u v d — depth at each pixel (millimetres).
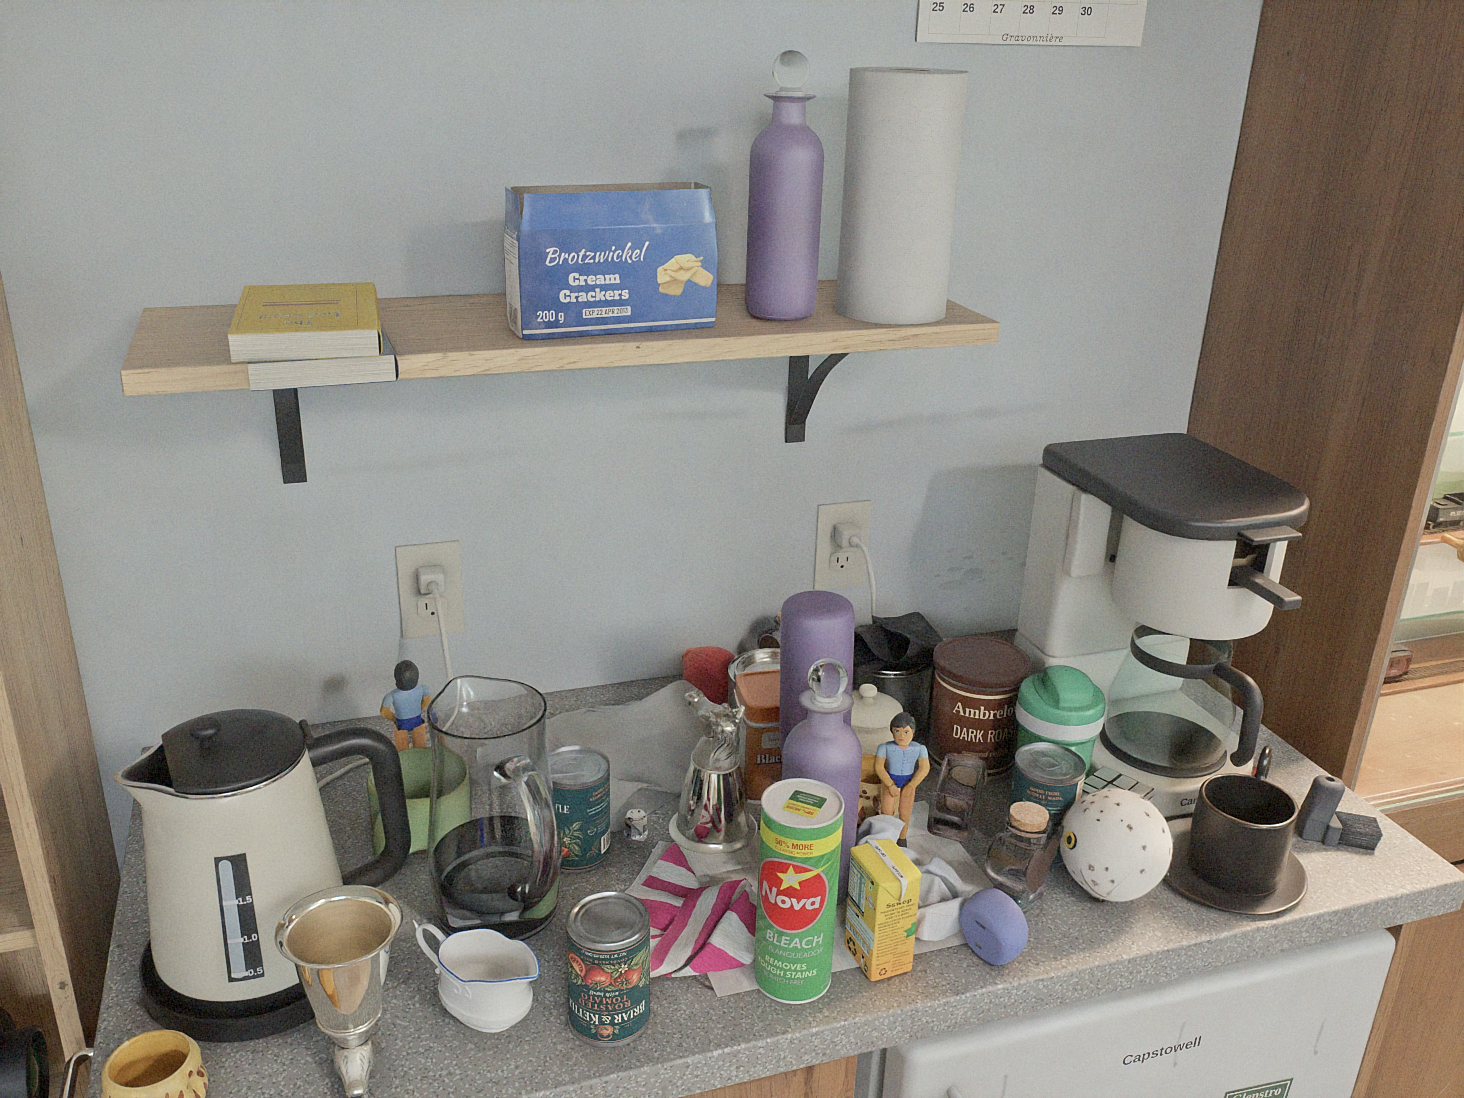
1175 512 1197
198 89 1166
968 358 1533
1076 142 1468
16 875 1200
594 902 1019
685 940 1108
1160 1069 1218
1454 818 1575
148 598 1332
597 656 1529
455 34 1217
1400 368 1339
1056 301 1541
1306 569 1497
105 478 1272
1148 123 1487
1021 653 1378
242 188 1210
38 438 1238
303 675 1420
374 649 1435
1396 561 1370
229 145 1192
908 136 1170
